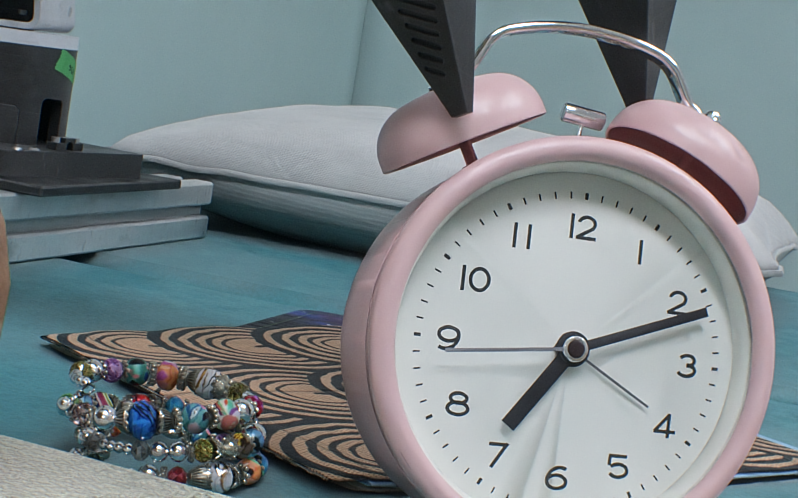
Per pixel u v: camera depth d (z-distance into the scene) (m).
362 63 2.074
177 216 1.106
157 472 0.486
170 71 1.544
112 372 0.526
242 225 1.267
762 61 1.929
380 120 1.215
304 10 1.858
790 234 1.342
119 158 0.991
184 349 0.683
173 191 1.075
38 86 0.947
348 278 1.048
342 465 0.528
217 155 1.168
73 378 0.497
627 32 0.500
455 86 0.439
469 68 0.439
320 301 0.946
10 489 0.424
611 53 0.505
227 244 1.129
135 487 0.448
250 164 1.161
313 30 1.899
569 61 1.997
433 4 0.432
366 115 1.239
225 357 0.679
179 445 0.483
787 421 0.767
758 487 0.614
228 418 0.490
